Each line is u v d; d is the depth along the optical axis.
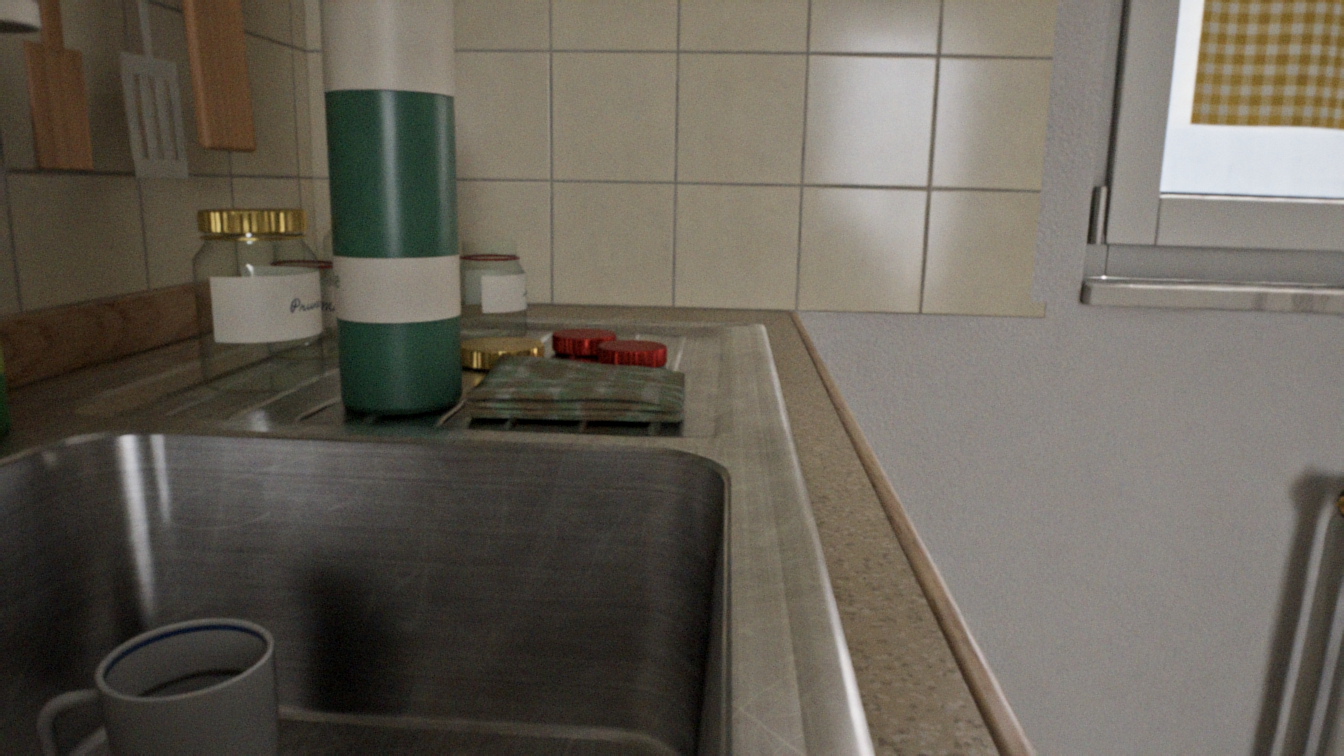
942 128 1.024
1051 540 1.120
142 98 0.683
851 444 0.512
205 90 0.755
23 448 0.463
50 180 0.654
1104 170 1.089
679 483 0.486
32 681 0.455
